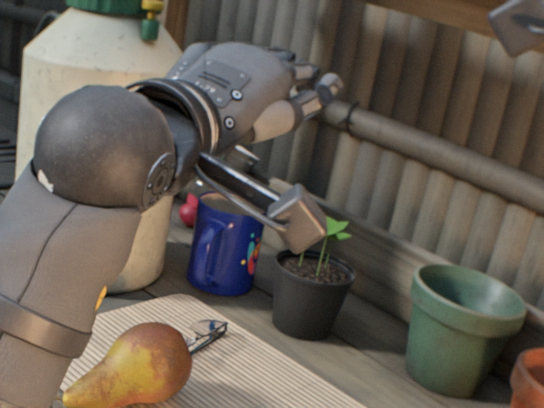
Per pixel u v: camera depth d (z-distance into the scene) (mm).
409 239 1110
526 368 659
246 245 862
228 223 845
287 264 821
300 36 1162
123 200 371
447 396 760
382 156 1111
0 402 379
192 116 409
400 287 888
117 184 363
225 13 1276
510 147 930
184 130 406
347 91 1130
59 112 365
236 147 1064
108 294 863
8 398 380
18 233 367
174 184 397
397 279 889
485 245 1002
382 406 729
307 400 714
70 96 370
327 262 849
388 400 740
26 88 783
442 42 966
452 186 1027
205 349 774
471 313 691
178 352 645
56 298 372
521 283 970
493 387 789
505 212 969
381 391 753
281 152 1265
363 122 1096
